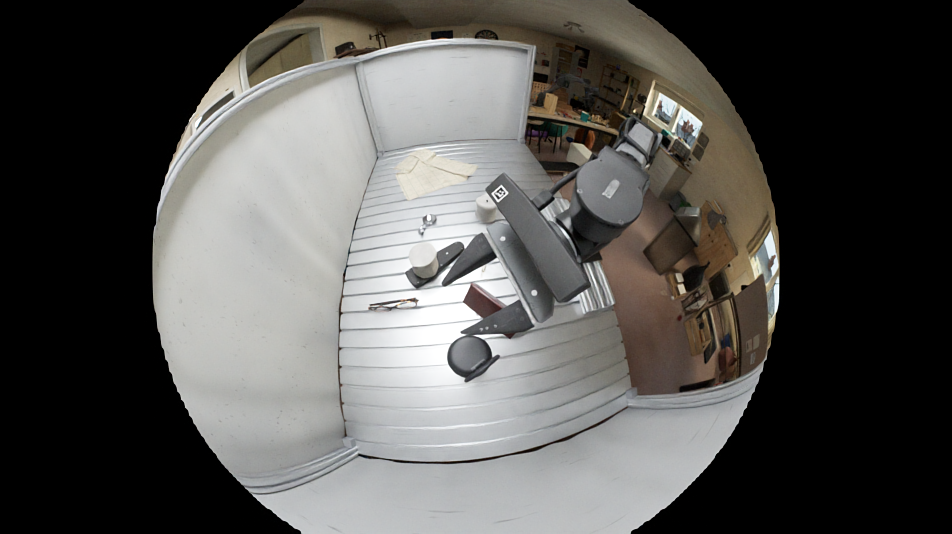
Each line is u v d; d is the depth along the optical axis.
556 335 0.483
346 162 0.592
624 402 0.359
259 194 0.217
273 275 0.270
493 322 0.205
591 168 0.120
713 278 1.230
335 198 0.539
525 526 0.070
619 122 2.318
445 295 0.546
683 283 1.229
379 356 0.462
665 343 1.019
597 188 0.118
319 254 0.454
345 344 0.472
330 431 0.288
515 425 0.373
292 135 0.274
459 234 0.647
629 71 1.404
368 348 0.482
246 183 0.174
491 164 0.851
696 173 1.230
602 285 0.518
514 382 0.430
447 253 0.588
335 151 0.499
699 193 1.301
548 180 0.799
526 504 0.125
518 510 0.113
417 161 0.865
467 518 0.108
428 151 0.912
